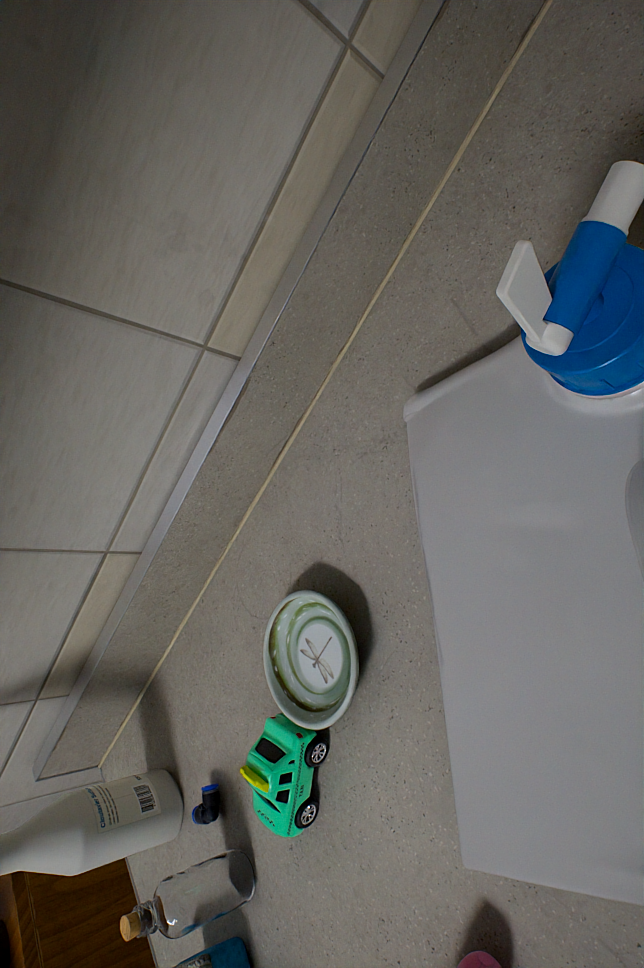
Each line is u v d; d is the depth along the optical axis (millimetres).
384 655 382
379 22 324
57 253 316
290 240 382
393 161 362
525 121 349
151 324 370
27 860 446
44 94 270
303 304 396
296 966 407
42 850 451
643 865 220
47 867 453
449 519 314
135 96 288
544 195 334
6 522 410
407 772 359
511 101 358
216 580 531
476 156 372
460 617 300
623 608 241
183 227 341
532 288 209
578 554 258
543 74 344
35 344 341
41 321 334
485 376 319
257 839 452
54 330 341
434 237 390
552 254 327
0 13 245
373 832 372
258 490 495
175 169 319
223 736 498
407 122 350
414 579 371
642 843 221
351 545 414
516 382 299
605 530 251
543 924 290
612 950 267
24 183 288
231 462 457
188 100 301
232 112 315
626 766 230
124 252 333
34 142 279
